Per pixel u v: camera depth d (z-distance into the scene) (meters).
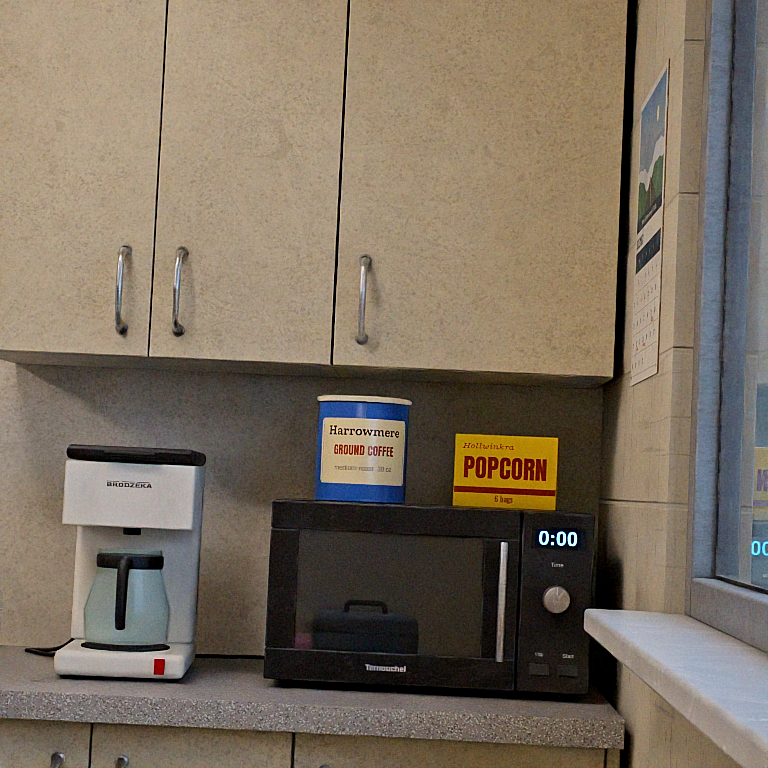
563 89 2.756
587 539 2.582
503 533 2.586
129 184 2.763
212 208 2.757
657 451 2.291
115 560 2.616
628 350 2.683
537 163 2.749
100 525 2.591
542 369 2.727
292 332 2.741
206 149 2.764
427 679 2.574
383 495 2.673
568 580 2.579
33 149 2.771
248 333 2.743
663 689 1.454
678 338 2.189
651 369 2.373
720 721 1.176
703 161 2.166
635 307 2.595
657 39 2.497
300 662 2.581
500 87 2.758
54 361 2.962
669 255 2.260
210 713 2.407
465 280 2.740
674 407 2.184
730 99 2.152
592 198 2.743
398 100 2.761
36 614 3.046
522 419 3.046
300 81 2.767
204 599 3.040
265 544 3.044
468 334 2.734
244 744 2.443
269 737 2.443
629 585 2.535
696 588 2.070
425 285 2.741
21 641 3.043
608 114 2.751
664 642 1.719
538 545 2.582
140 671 2.575
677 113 2.247
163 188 2.761
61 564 3.050
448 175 2.751
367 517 2.592
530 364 2.728
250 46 2.773
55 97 2.776
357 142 2.758
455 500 2.775
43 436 3.066
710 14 2.166
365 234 2.748
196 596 2.783
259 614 3.036
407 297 2.740
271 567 2.591
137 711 2.410
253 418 3.059
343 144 2.760
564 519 2.585
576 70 2.757
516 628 2.606
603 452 2.995
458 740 2.397
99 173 2.766
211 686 2.568
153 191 2.762
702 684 1.338
